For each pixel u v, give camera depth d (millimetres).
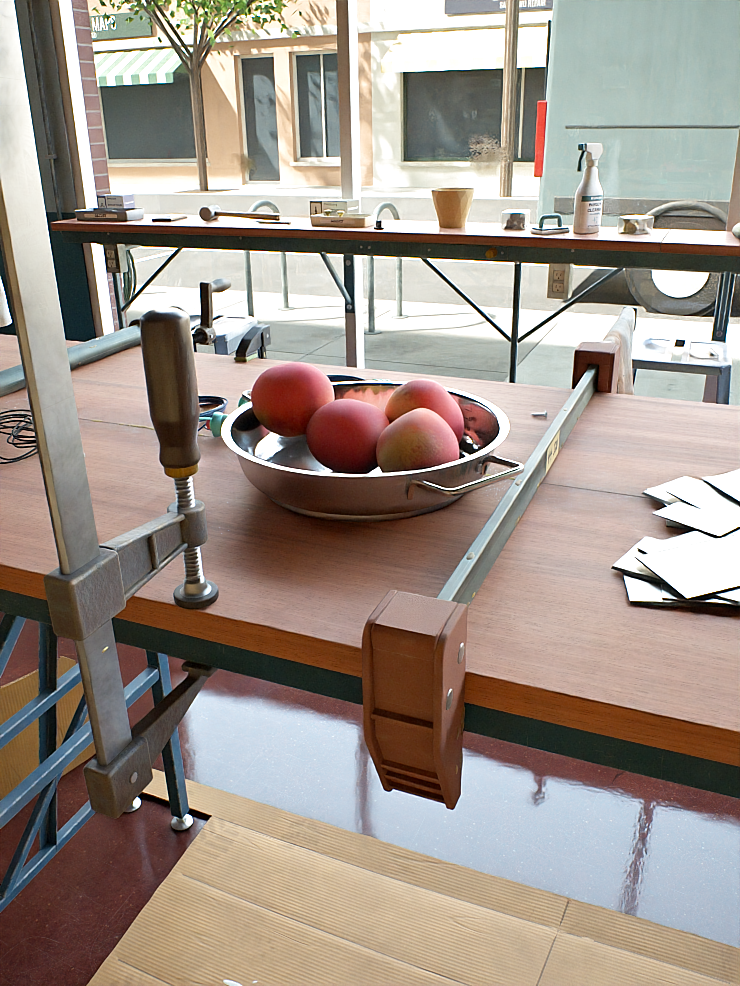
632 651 590
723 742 516
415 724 539
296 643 622
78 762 2013
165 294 7634
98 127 3769
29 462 944
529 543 743
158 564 601
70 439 503
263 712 2195
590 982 1469
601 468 899
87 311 3910
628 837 1787
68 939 1579
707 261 2521
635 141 6152
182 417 591
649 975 1477
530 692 558
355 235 2879
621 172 6269
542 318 6444
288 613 644
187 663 685
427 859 1729
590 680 561
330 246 2978
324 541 754
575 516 792
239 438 879
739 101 5797
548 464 885
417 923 1597
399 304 6507
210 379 1236
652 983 1463
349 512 767
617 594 661
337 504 760
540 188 6554
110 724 579
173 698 653
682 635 607
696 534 733
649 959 1507
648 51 5897
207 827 1819
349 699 634
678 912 1611
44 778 1386
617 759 561
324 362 5368
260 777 1976
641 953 1520
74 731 1663
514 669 574
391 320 6460
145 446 984
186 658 687
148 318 566
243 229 3036
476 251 2780
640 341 2667
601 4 5898
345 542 751
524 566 705
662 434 992
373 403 992
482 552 662
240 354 1322
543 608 645
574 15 5990
